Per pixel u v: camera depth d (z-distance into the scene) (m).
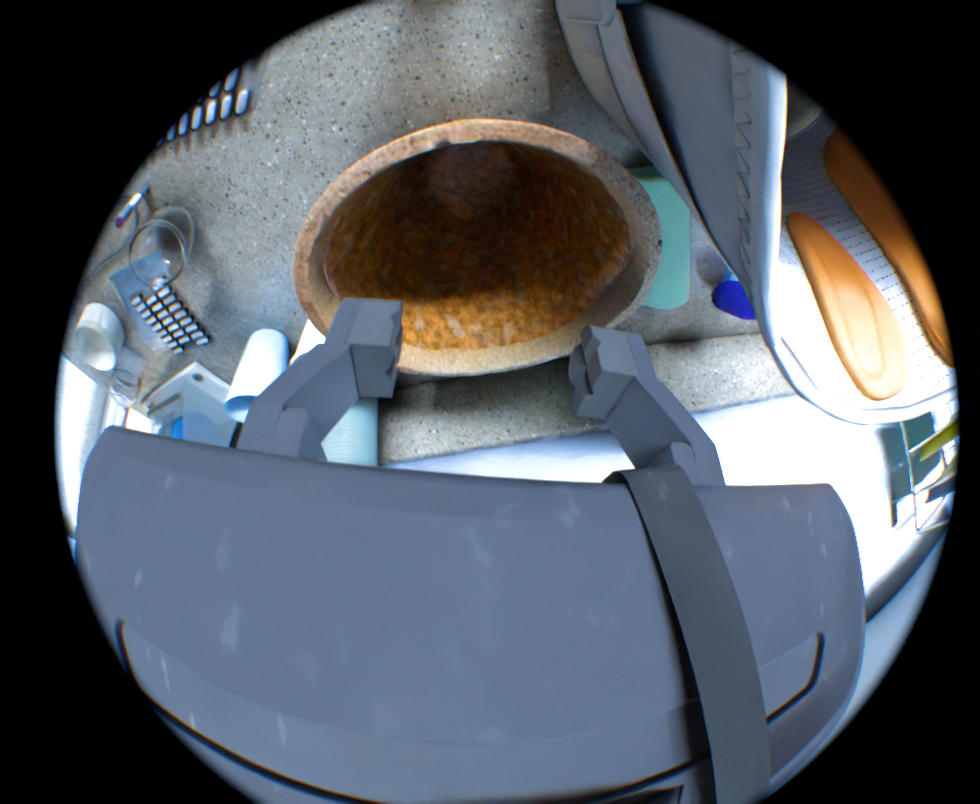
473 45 0.097
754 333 0.403
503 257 0.206
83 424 0.642
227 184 0.137
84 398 0.649
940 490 0.151
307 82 0.091
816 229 0.110
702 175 0.065
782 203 0.130
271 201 0.171
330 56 0.078
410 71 0.109
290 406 0.061
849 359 0.094
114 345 0.177
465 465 0.430
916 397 0.068
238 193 0.150
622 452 0.405
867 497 0.307
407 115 0.142
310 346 0.226
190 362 0.301
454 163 0.173
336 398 0.076
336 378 0.072
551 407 0.413
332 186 0.085
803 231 0.116
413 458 0.426
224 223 0.167
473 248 0.209
